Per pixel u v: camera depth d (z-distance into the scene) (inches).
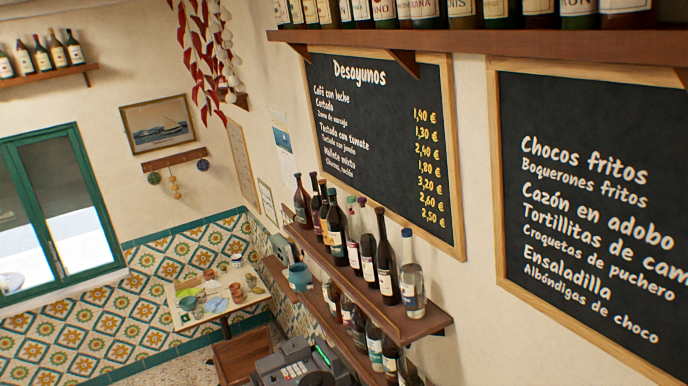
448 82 49.35
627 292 37.64
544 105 39.62
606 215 37.34
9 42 130.54
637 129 33.08
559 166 40.07
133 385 165.05
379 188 71.00
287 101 97.56
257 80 112.08
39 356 155.16
